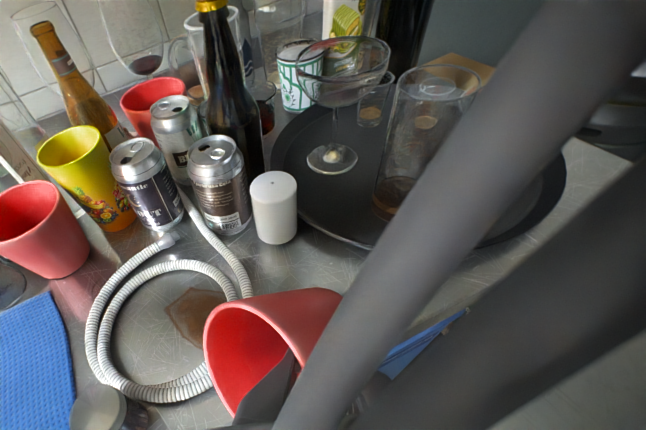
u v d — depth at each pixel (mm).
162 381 322
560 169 369
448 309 320
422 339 696
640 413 216
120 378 305
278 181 348
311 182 447
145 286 397
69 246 399
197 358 330
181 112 406
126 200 444
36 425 315
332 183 439
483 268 334
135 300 387
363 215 396
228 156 337
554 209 360
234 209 378
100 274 421
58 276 422
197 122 431
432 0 450
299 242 395
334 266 367
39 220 440
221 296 369
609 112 923
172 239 417
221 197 358
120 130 436
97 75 593
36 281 434
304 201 428
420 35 481
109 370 313
